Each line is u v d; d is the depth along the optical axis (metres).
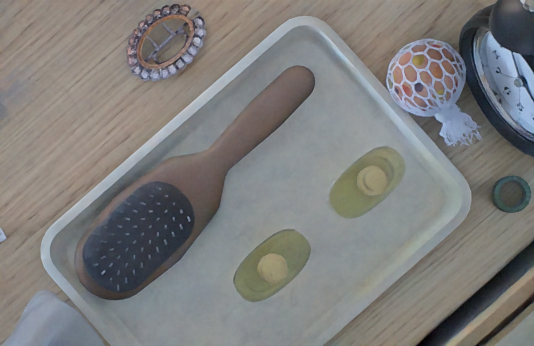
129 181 0.842
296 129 0.846
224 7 0.852
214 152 0.825
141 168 0.841
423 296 0.842
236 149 0.825
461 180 0.826
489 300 0.861
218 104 0.845
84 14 0.852
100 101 0.849
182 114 0.828
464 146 0.847
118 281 0.818
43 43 0.851
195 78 0.849
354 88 0.847
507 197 0.845
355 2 0.852
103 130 0.848
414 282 0.842
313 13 0.852
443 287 0.842
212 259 0.841
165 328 0.839
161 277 0.840
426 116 0.848
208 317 0.839
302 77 0.828
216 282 0.840
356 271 0.841
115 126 0.848
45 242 0.824
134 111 0.848
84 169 0.846
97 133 0.847
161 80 0.849
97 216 0.843
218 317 0.839
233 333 0.838
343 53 0.830
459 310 0.918
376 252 0.841
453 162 0.846
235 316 0.839
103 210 0.827
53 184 0.846
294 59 0.848
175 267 0.841
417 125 0.828
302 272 0.841
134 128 0.848
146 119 0.848
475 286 0.843
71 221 0.825
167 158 0.845
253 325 0.839
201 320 0.839
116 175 0.826
